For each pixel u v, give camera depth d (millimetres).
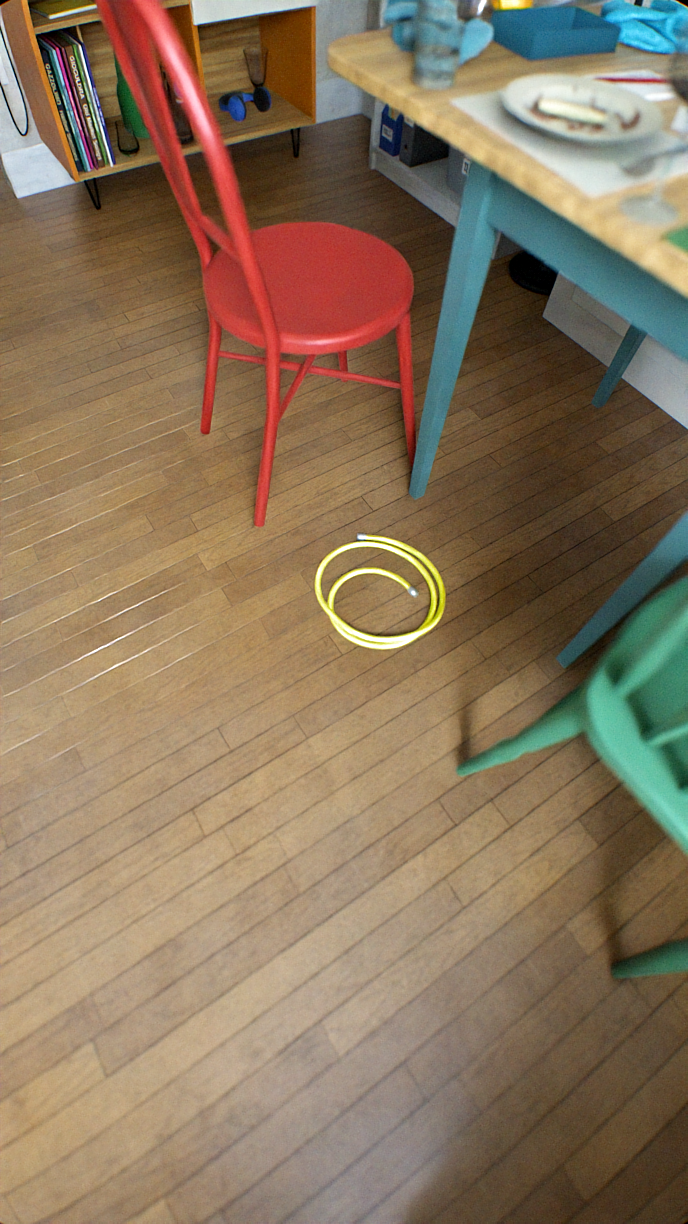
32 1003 836
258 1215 727
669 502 1368
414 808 995
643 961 794
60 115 1621
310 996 852
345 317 965
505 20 812
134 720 1060
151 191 2056
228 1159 756
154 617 1170
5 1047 808
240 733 1053
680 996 864
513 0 850
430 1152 766
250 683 1104
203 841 958
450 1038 831
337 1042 825
